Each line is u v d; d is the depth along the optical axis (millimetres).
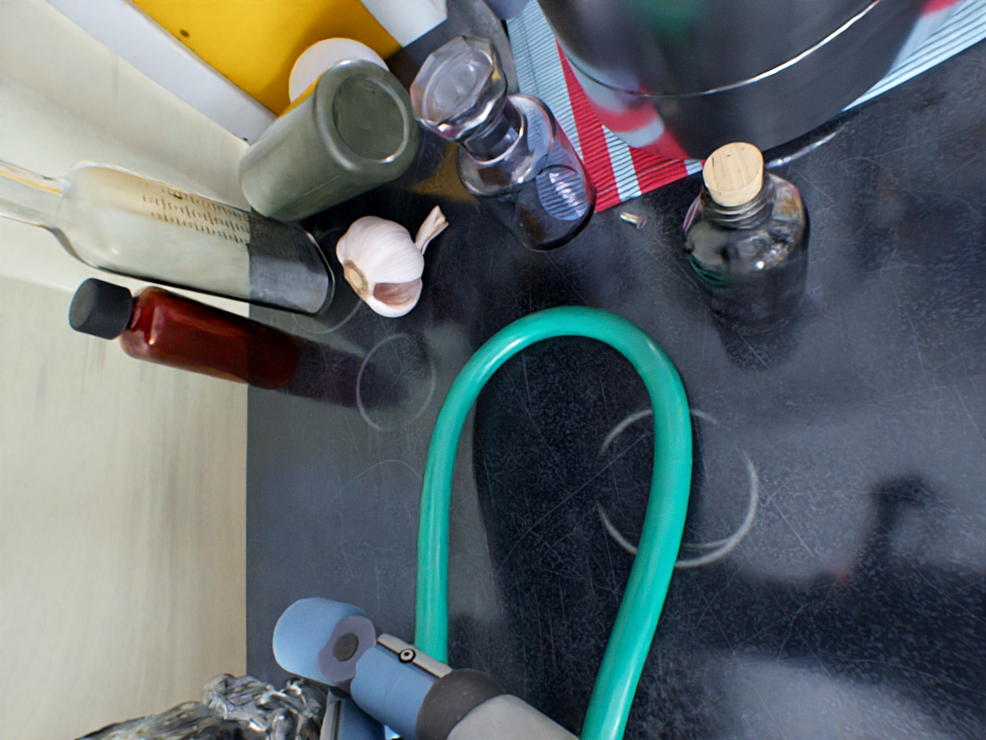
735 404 220
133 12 344
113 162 396
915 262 198
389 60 385
